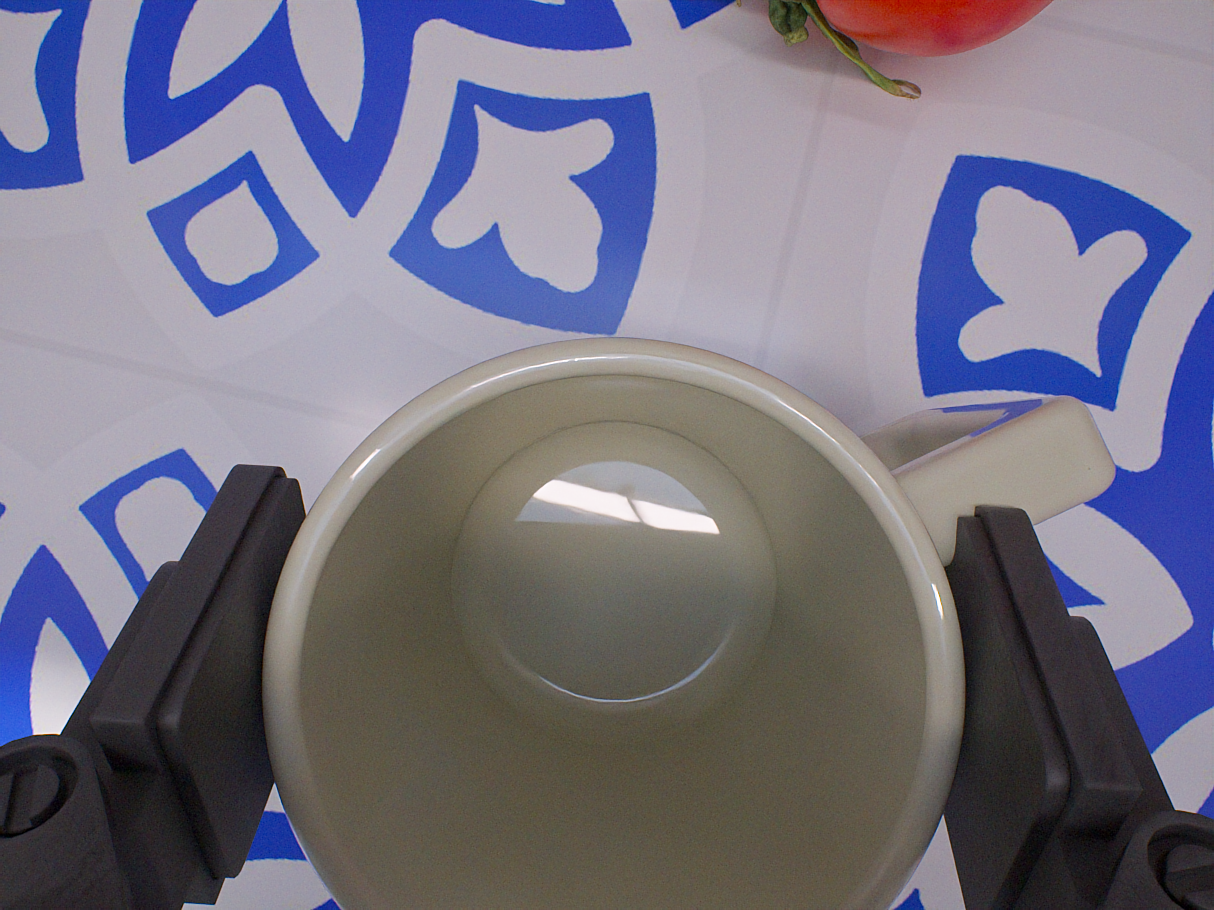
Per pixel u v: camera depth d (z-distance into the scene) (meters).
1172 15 0.199
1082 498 0.123
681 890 0.136
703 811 0.155
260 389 0.203
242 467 0.122
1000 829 0.103
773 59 0.200
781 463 0.139
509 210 0.201
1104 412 0.201
